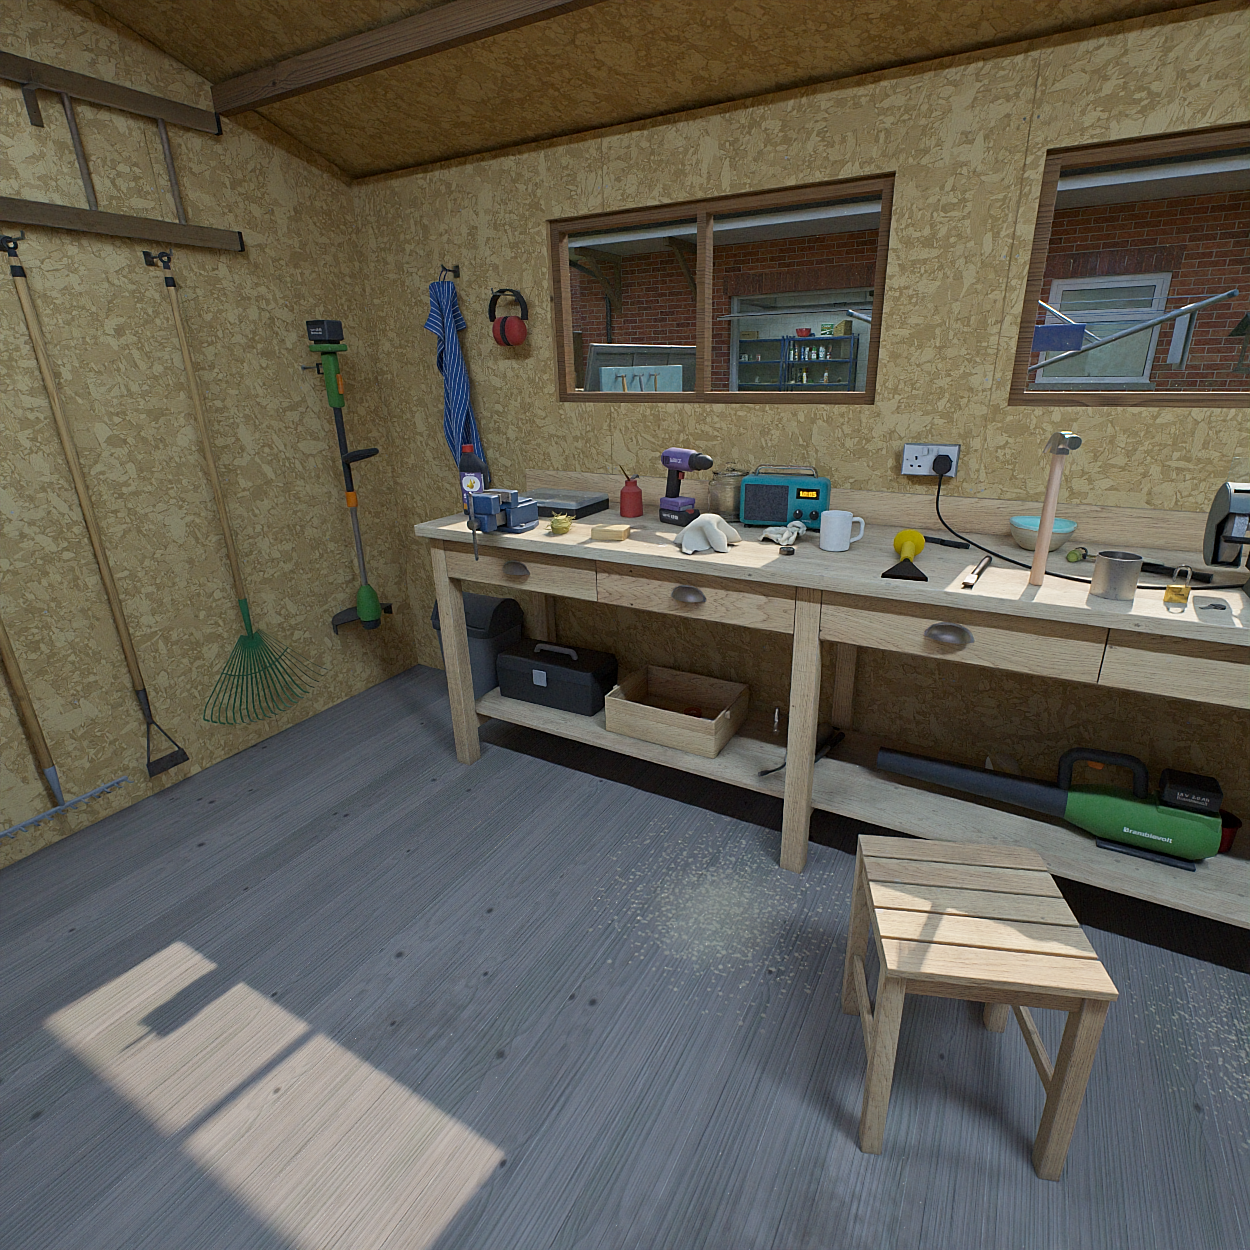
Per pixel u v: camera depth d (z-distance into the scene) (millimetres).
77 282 2011
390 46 1876
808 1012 1553
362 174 2704
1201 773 1925
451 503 2987
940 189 1803
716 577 1807
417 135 2390
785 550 1808
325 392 2760
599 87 2025
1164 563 1671
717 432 2303
